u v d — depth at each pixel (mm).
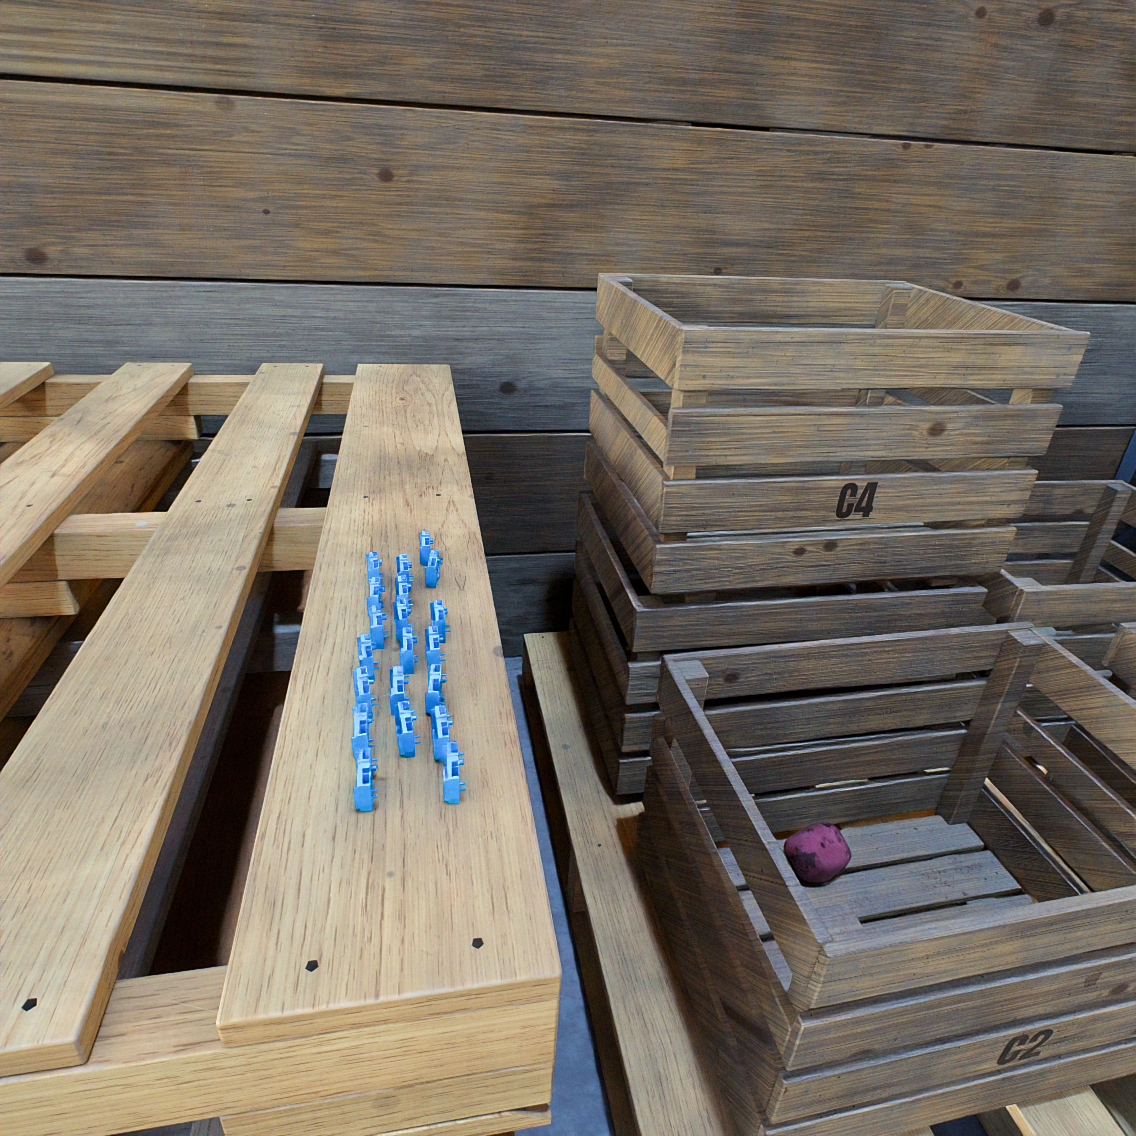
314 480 1209
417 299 1198
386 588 590
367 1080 336
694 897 772
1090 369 1493
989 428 872
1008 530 953
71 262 1087
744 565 896
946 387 834
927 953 549
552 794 1228
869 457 858
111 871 355
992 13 1149
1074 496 1375
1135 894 581
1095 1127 737
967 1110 710
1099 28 1187
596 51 1078
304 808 394
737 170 1192
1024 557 1699
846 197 1244
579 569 1229
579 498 1207
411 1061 335
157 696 465
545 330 1259
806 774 963
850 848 992
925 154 1234
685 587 894
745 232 1241
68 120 1007
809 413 815
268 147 1063
